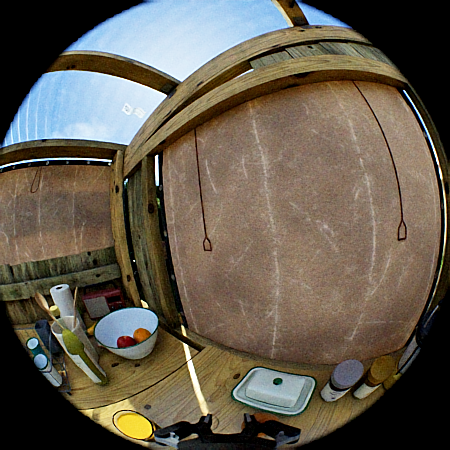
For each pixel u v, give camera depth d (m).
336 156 0.217
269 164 0.303
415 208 0.105
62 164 0.449
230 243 0.382
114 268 0.687
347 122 0.182
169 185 0.507
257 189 0.327
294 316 0.293
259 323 0.350
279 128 0.276
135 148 0.577
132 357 0.265
